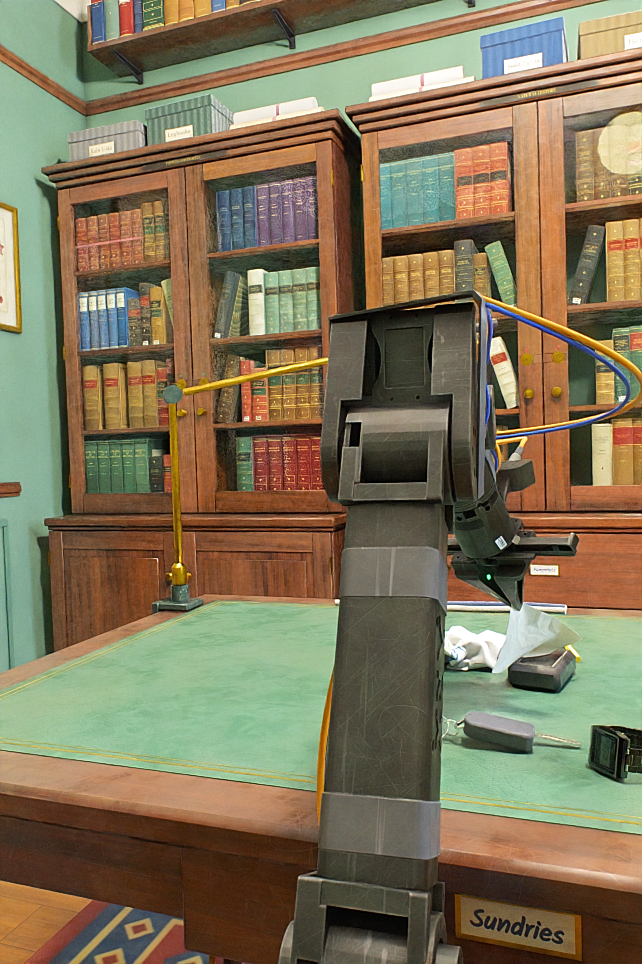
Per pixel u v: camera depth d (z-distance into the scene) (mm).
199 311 2648
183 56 2958
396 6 2673
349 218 2628
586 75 2159
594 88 2173
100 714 768
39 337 2885
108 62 2985
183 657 978
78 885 658
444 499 420
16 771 634
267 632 1102
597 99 2175
